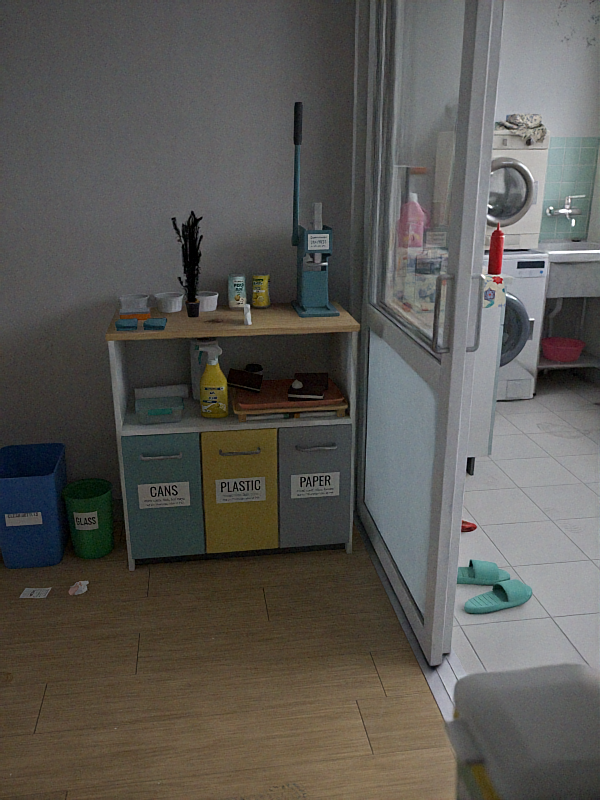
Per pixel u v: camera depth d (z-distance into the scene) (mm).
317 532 2594
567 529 2826
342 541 2622
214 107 2454
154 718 1895
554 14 4122
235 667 2080
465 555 2649
